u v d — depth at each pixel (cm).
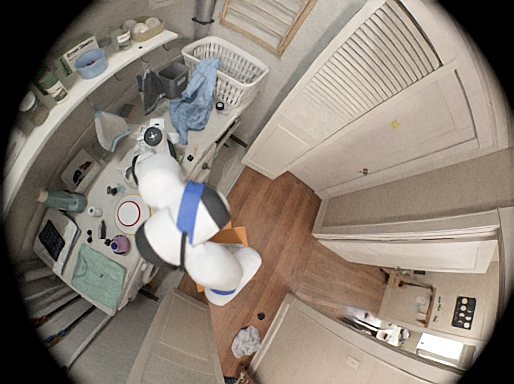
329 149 150.2
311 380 84.1
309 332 123.8
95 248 52.1
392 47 37.9
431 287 200.8
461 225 59.4
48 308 26.9
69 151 44.3
